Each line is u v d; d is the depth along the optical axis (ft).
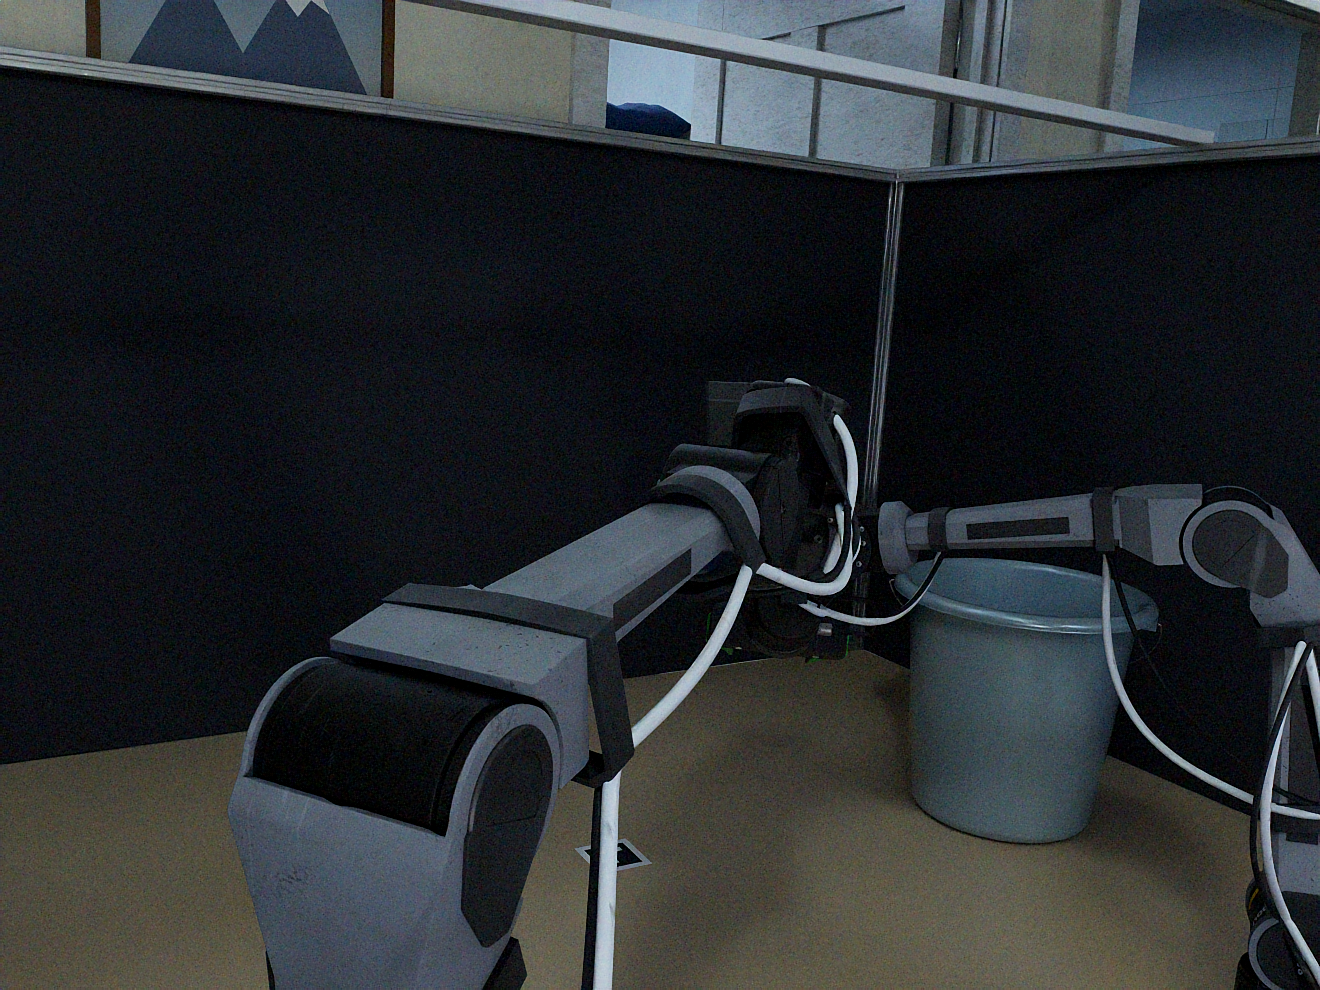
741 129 8.836
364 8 4.944
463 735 1.108
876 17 7.605
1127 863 4.092
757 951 3.407
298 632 4.858
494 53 5.287
